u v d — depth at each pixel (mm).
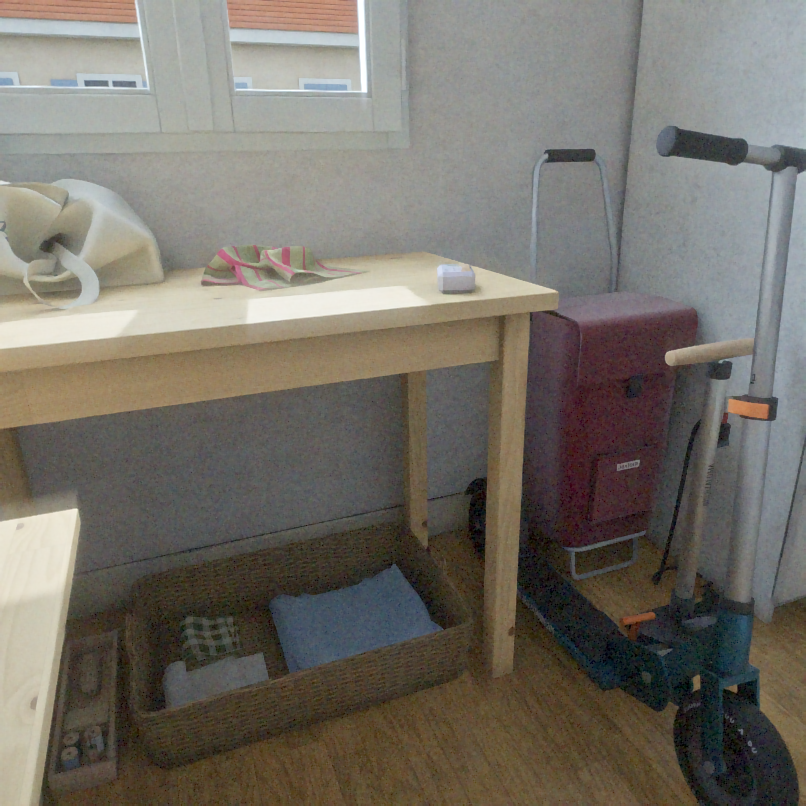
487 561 1185
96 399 829
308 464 1533
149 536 1448
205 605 1411
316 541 1469
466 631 1194
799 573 1325
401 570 1547
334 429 1528
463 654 1219
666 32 1390
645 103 1476
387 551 1543
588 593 1481
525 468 1550
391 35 1250
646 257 1544
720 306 1363
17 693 421
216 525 1498
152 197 1233
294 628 1301
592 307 1364
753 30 1201
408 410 1464
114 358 782
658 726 1133
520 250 1553
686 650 1005
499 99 1416
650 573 1547
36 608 502
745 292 1300
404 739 1119
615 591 1486
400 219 1422
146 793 1032
